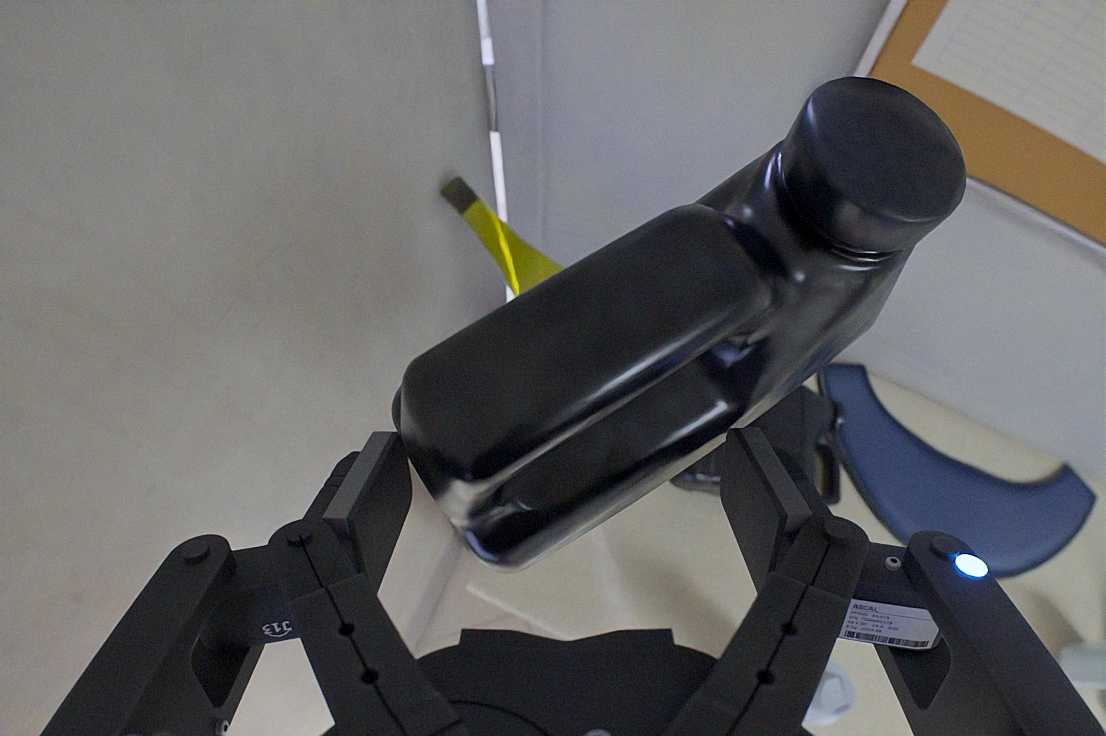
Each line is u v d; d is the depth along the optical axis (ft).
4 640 0.723
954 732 0.217
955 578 0.256
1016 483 1.860
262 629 0.306
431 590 3.914
